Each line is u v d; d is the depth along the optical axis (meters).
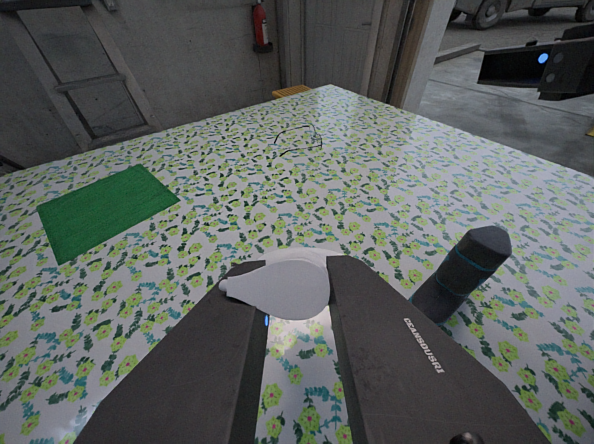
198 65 2.003
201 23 1.855
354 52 1.866
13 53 1.411
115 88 1.772
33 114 1.600
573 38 0.135
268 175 0.632
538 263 0.417
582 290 0.379
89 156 0.737
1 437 0.278
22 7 1.053
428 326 0.068
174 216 0.533
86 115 1.762
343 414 0.282
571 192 0.543
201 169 0.664
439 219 0.499
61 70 1.562
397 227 0.487
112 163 0.703
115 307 0.387
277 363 0.322
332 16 1.878
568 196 0.534
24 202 0.587
